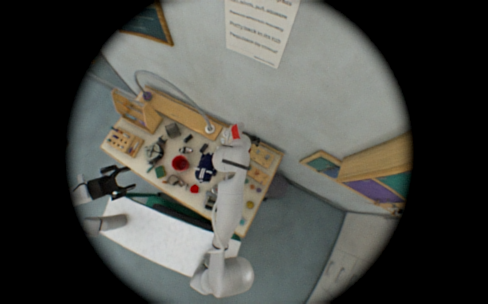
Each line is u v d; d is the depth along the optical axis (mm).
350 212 1641
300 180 1575
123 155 1071
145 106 919
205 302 1443
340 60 383
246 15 395
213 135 1115
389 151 492
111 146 1085
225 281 326
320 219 1729
